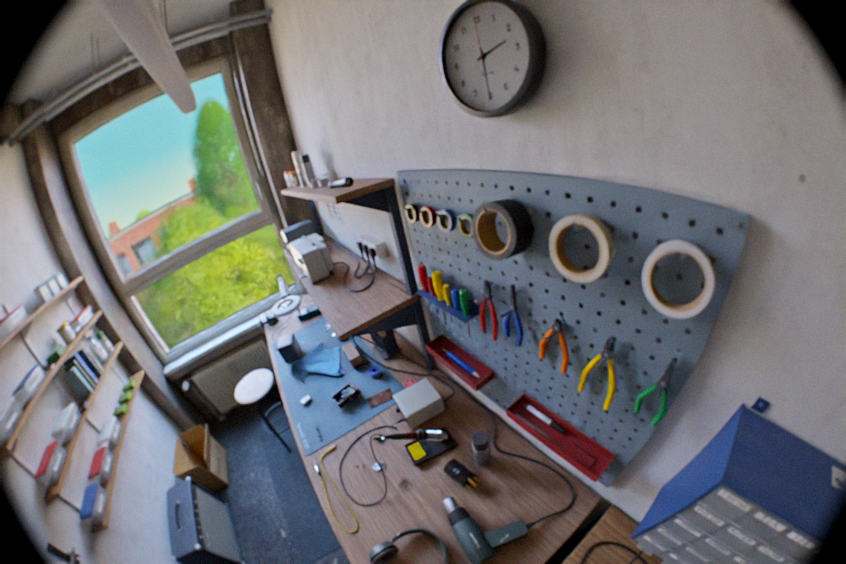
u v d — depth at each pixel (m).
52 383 0.585
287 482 1.631
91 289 1.093
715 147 0.189
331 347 1.486
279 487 1.594
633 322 0.374
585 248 0.400
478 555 0.521
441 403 0.995
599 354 0.442
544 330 0.562
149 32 0.181
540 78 0.314
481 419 0.968
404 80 0.570
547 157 0.401
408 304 1.013
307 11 0.741
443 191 0.635
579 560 0.478
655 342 0.349
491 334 0.741
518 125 0.412
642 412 0.408
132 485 0.862
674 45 0.160
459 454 0.863
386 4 0.457
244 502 1.472
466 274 0.715
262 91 1.425
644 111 0.241
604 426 0.508
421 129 0.618
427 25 0.421
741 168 0.171
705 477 0.230
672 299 0.320
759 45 0.078
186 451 1.598
